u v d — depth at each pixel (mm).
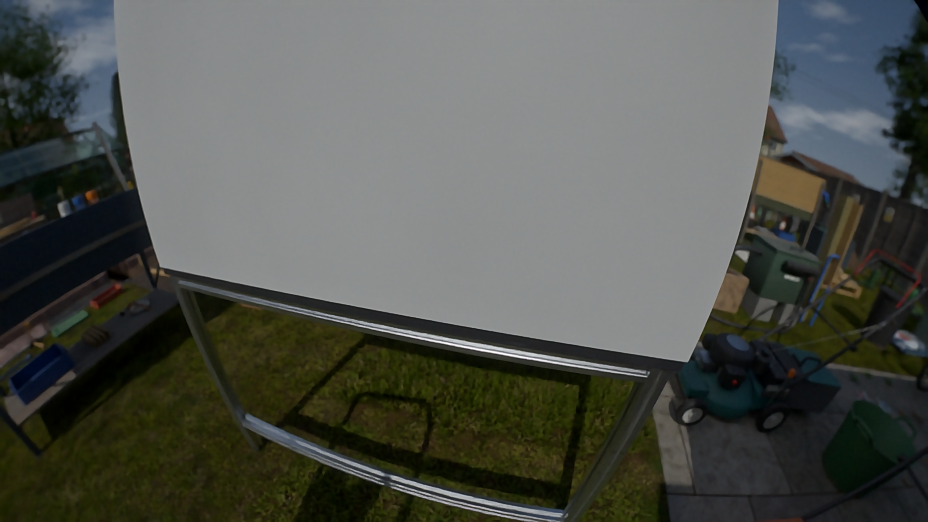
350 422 1397
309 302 622
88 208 1090
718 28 226
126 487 890
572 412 1400
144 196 631
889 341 1530
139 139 543
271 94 422
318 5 335
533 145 374
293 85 407
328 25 349
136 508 835
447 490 919
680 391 1519
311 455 1010
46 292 924
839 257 1646
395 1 317
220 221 584
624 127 329
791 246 1941
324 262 555
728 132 284
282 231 548
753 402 1231
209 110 461
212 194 556
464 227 455
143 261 1869
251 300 698
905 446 592
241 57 397
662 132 316
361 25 342
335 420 1400
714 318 2109
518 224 431
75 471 857
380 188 459
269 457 1189
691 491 1018
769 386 1136
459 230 459
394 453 1263
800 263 1738
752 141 276
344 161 452
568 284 451
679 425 1330
